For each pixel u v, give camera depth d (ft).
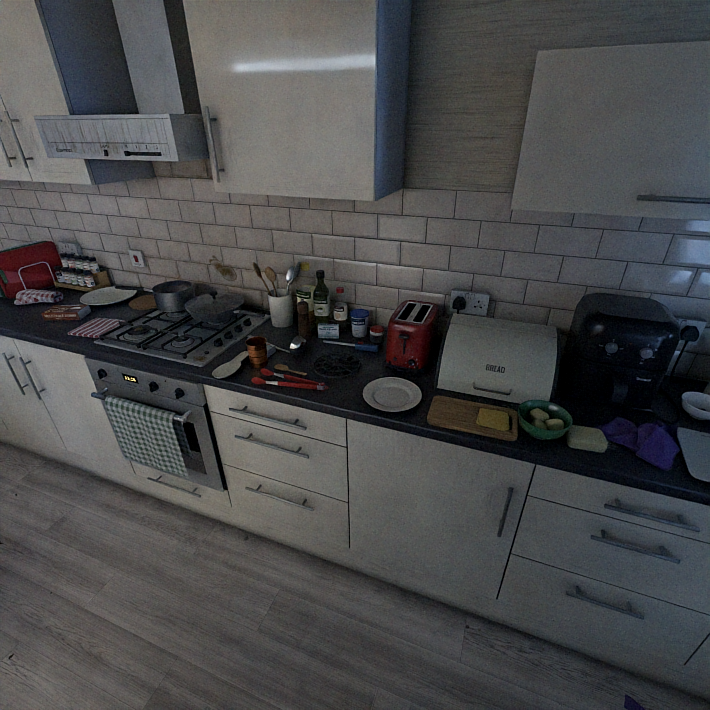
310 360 5.238
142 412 5.325
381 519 5.083
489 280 5.132
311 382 4.679
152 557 6.075
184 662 4.887
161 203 6.405
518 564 4.587
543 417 3.968
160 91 4.853
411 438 4.277
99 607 5.449
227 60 3.966
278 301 5.859
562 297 4.916
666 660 4.498
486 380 4.424
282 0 3.559
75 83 4.925
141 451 5.773
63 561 6.026
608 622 4.507
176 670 4.816
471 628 5.202
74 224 7.320
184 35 4.682
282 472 5.361
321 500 5.342
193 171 5.927
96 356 5.529
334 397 4.527
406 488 4.660
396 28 3.853
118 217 6.874
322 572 5.860
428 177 4.846
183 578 5.792
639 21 3.613
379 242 5.421
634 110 3.069
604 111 3.134
